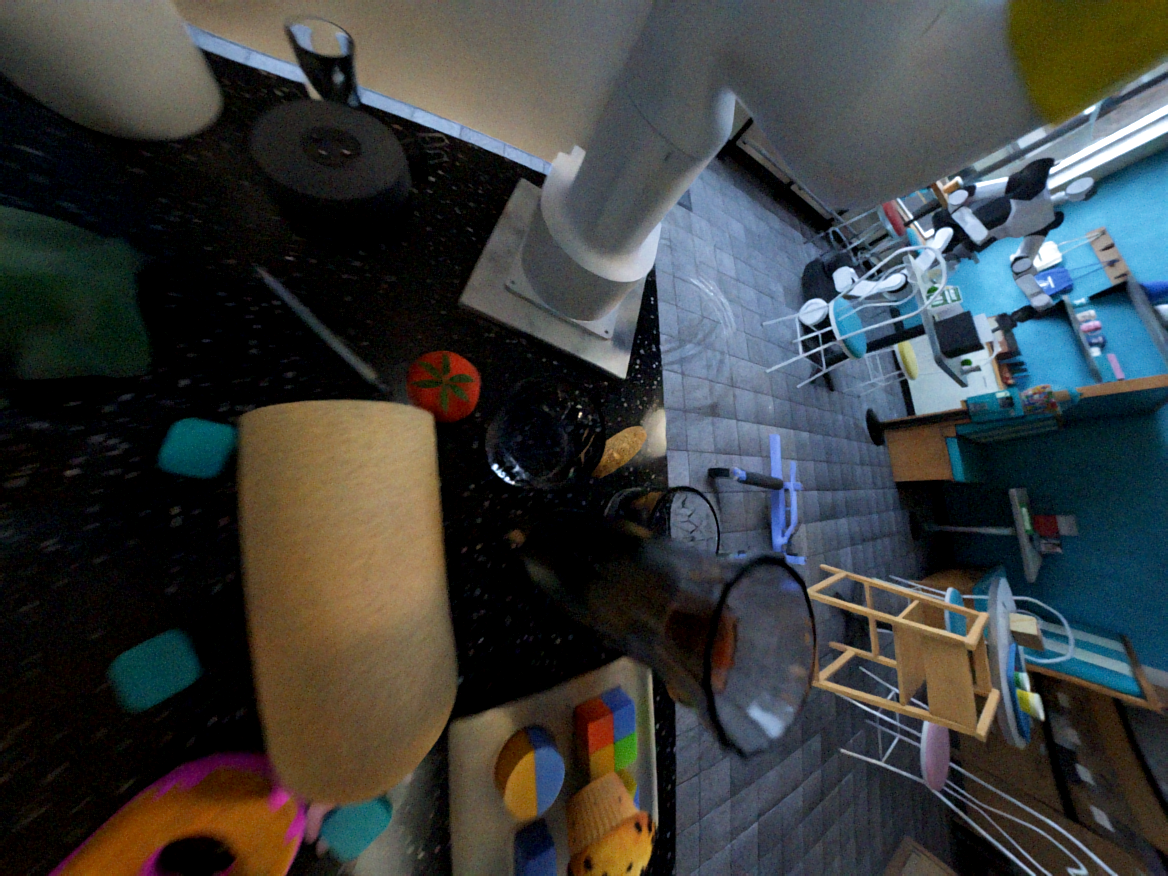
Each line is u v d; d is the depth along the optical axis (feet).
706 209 6.334
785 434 5.970
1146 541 5.893
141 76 0.519
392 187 0.769
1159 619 5.699
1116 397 5.015
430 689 0.475
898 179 0.383
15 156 0.504
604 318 1.071
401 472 0.505
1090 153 6.435
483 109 1.122
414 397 0.695
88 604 0.454
